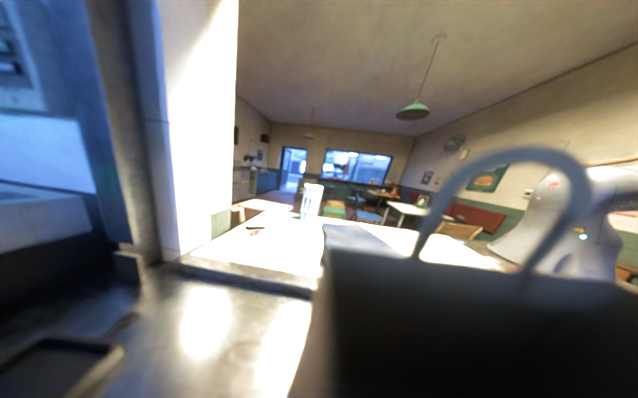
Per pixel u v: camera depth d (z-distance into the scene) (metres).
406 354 0.152
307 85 2.250
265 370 0.171
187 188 0.294
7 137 0.280
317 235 0.481
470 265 0.116
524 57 1.345
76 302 0.217
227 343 0.191
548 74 1.495
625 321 0.109
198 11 0.240
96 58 0.161
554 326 0.134
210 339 0.193
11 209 0.195
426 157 3.440
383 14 1.139
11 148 0.286
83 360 0.154
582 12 0.976
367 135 4.269
